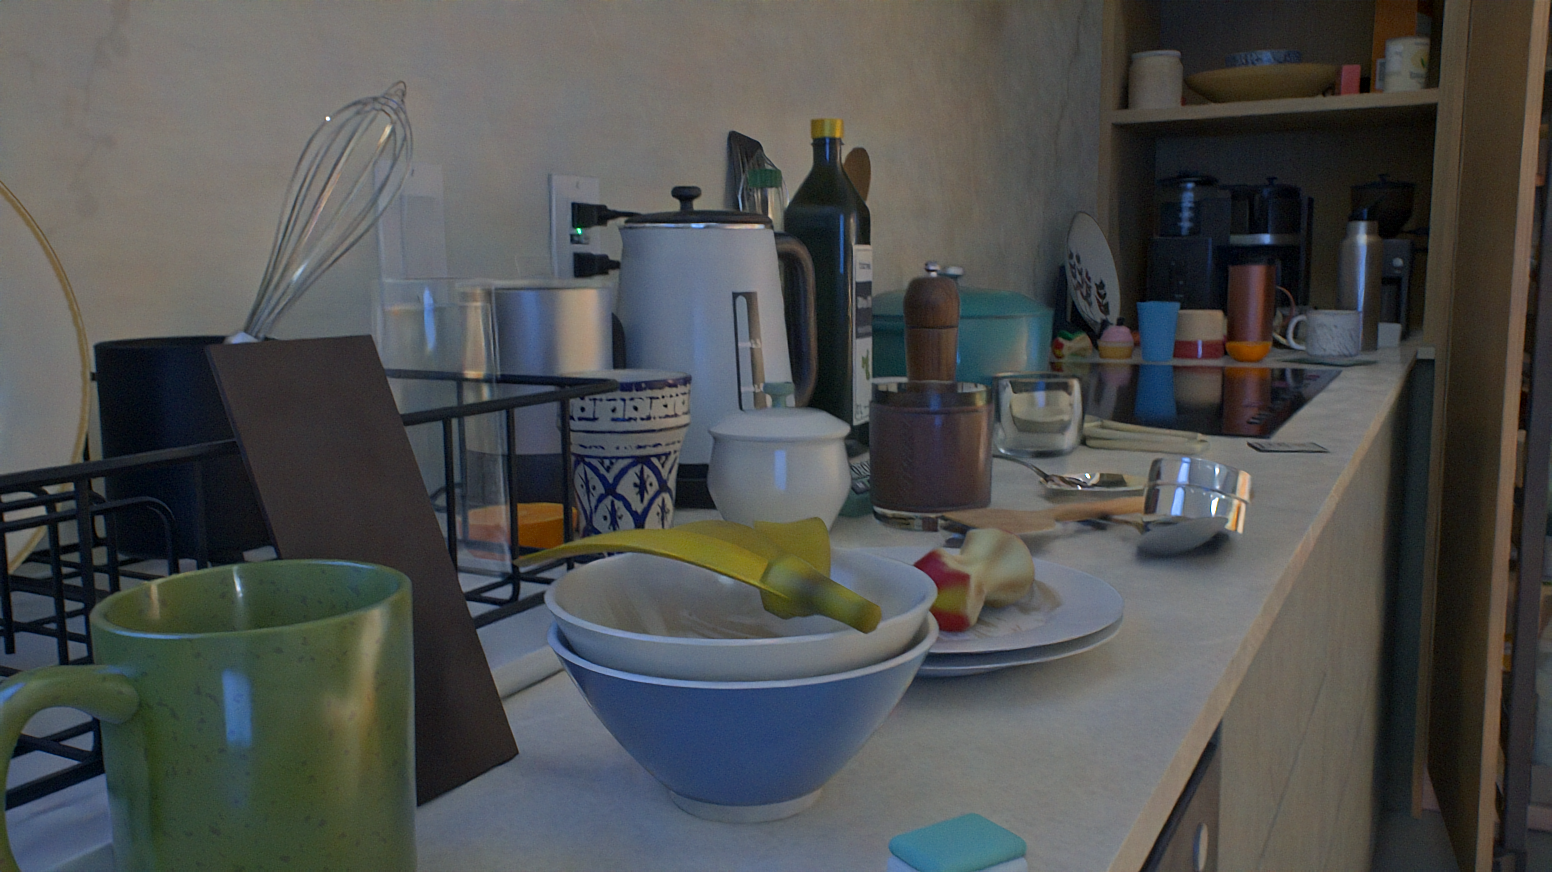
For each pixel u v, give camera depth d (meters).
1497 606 1.912
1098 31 2.747
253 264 0.877
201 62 0.834
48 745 0.417
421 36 1.003
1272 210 2.673
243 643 0.324
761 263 0.986
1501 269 1.940
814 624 0.488
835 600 0.383
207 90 0.839
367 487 0.472
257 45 0.871
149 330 0.811
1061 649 0.554
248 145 0.869
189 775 0.327
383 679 0.351
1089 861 0.400
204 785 0.328
